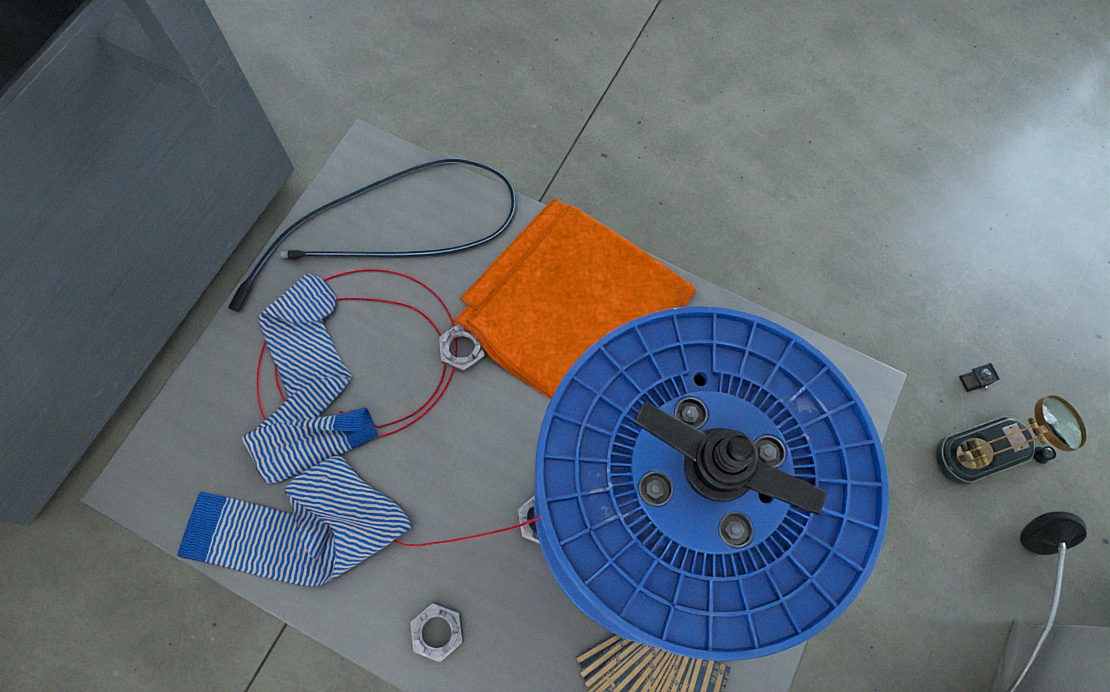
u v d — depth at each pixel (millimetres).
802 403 540
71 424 1379
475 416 770
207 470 746
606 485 518
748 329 559
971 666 1384
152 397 1531
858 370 794
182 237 1427
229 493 739
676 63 1840
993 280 1655
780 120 1789
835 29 1885
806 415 537
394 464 751
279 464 733
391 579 714
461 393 778
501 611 706
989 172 1750
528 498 742
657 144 1759
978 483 1500
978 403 1557
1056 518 1372
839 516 508
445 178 864
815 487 468
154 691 1346
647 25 1878
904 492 1492
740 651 477
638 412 481
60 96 1050
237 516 729
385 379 781
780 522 505
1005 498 1491
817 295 1635
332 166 867
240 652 1371
